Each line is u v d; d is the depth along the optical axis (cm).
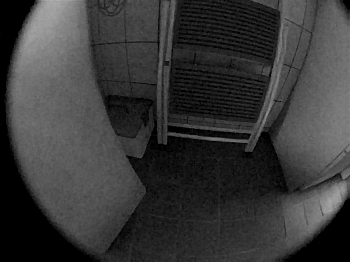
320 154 29.7
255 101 45.7
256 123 50.6
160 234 28.4
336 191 28.8
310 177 30.8
